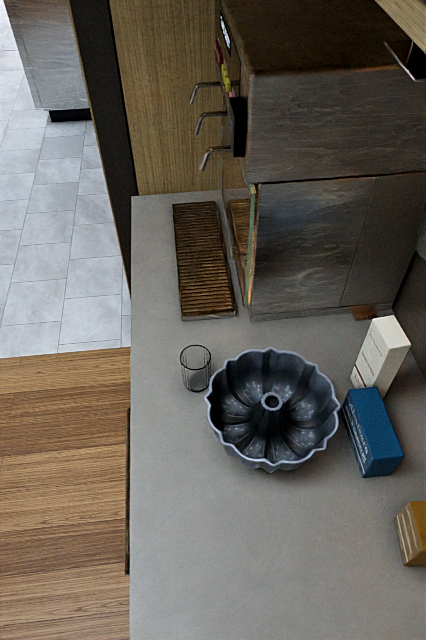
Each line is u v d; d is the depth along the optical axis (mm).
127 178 1532
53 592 1628
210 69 1301
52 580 1652
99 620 1575
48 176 3203
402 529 838
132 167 1504
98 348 2285
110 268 2633
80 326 2373
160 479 937
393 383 1071
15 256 2704
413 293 1090
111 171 1507
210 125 1424
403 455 869
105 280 2575
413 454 964
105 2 1156
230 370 1017
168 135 1435
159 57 1264
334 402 937
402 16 459
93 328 2364
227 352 1130
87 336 2332
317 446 915
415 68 459
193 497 914
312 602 800
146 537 868
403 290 1138
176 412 1030
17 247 2752
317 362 1109
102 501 1822
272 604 799
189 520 887
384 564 836
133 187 1560
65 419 2046
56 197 3053
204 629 777
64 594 1624
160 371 1098
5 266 2652
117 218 1648
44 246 2755
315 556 845
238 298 1240
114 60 1258
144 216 1459
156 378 1086
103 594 1623
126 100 1341
